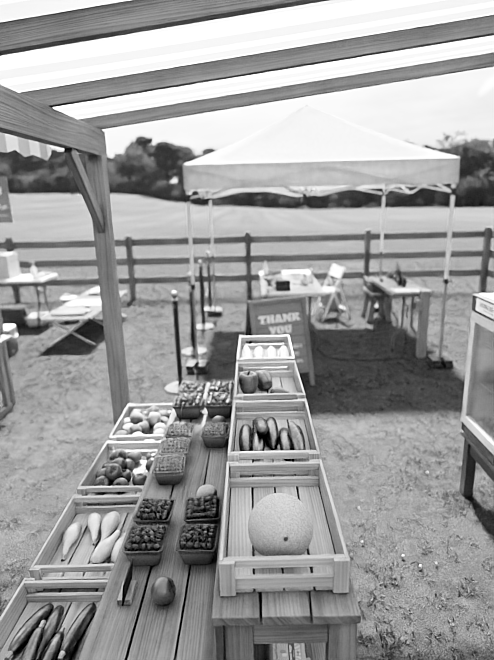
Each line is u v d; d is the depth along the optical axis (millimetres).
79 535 1838
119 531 1823
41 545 2714
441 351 5338
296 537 1085
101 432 4025
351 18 1662
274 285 6100
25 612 1518
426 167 4822
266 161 4865
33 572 1591
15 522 2907
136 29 1339
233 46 1806
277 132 5477
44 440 3914
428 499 3036
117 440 2535
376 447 3676
